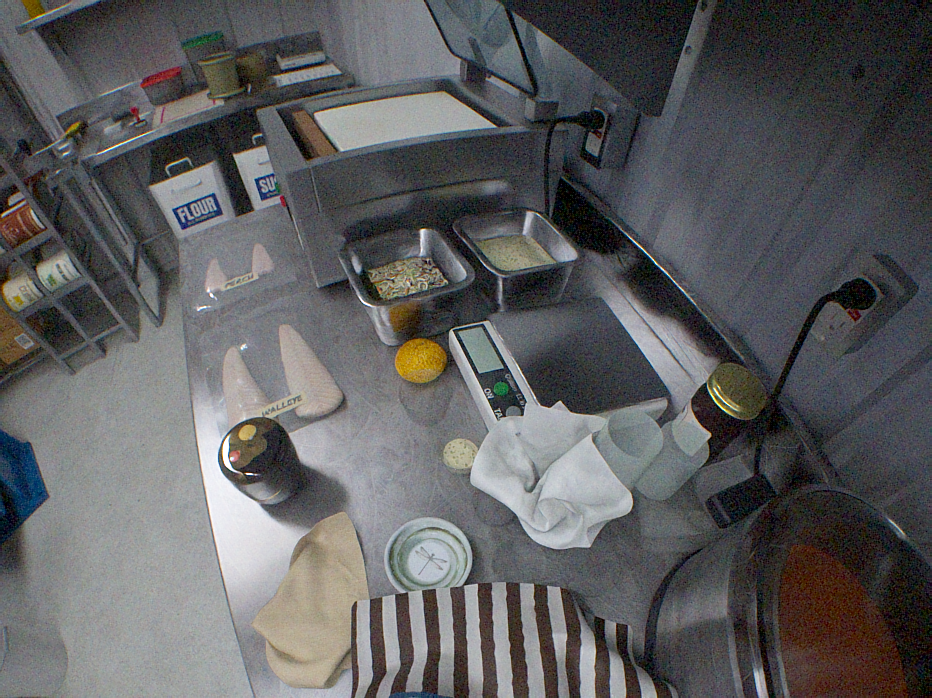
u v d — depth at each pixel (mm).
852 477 430
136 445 1573
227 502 504
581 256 528
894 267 263
